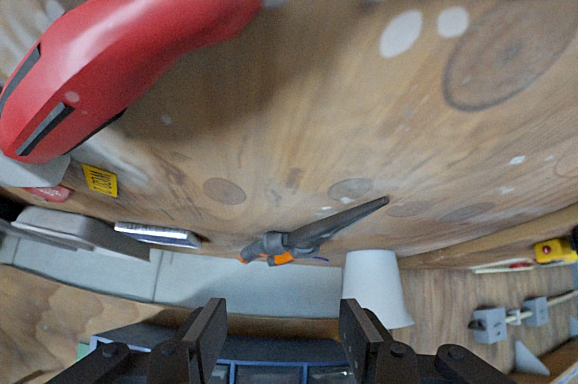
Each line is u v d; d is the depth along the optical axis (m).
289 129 0.081
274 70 0.058
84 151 0.098
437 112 0.065
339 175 0.110
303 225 0.197
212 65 0.057
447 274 0.545
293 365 0.273
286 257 0.256
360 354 0.071
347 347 0.087
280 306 0.472
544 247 0.230
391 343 0.064
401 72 0.054
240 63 0.056
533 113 0.056
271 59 0.055
